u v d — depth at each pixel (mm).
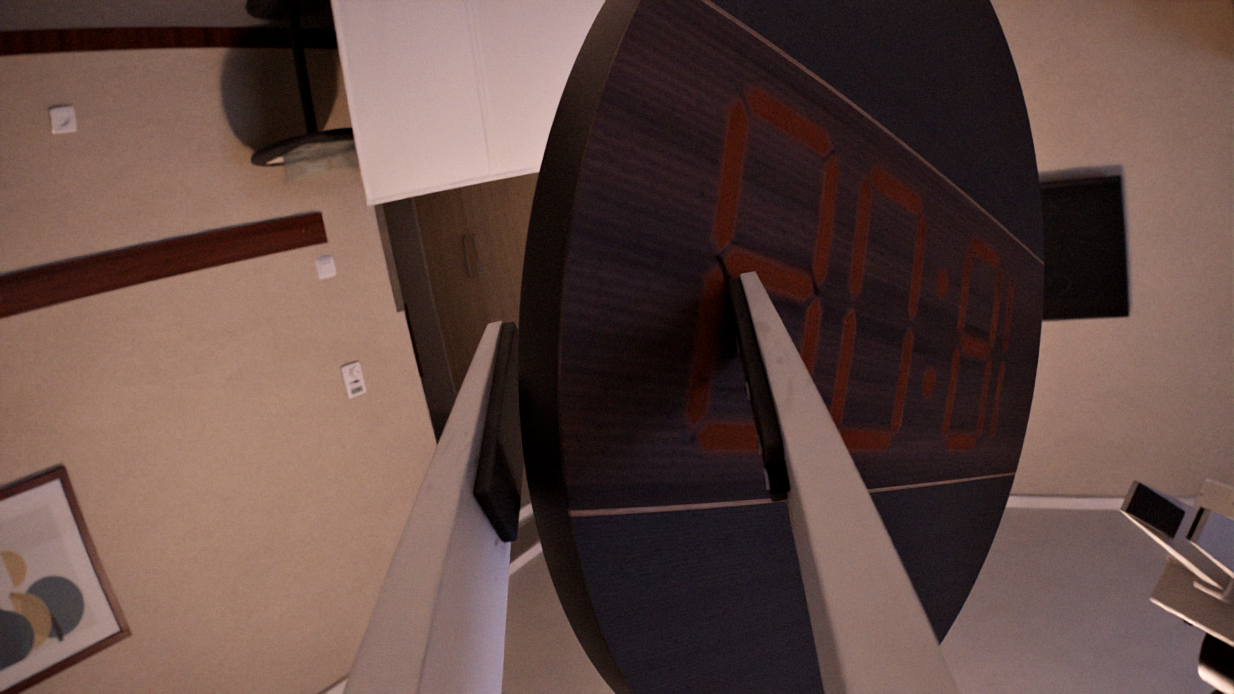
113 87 1808
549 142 86
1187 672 1567
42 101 1623
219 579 2062
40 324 1639
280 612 2239
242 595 2125
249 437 2205
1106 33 2134
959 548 176
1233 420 2181
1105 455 2530
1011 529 2626
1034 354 206
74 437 1709
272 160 2120
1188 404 2282
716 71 92
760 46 98
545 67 1894
